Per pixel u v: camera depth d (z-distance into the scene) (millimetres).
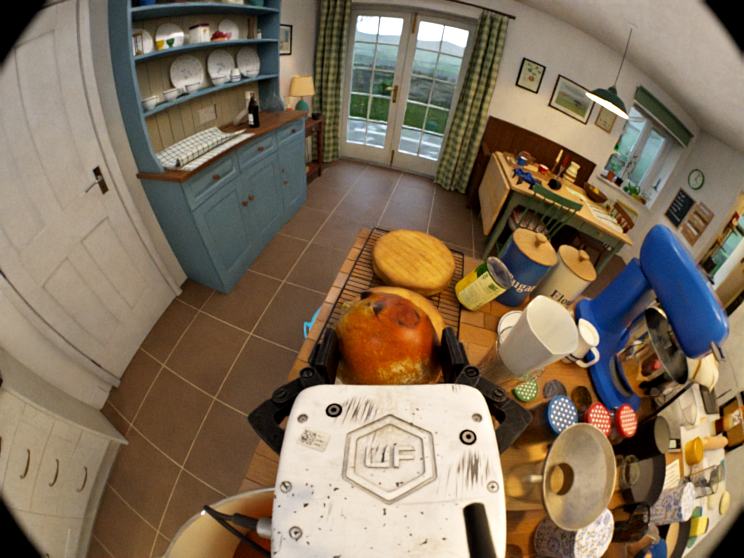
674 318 258
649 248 350
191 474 803
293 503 69
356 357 172
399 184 2809
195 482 782
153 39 547
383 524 62
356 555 51
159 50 544
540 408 292
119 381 971
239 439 993
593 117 1707
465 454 85
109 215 796
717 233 949
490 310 544
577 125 1862
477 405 107
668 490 169
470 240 2253
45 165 341
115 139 688
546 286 519
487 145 2340
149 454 786
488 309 544
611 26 678
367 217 2285
